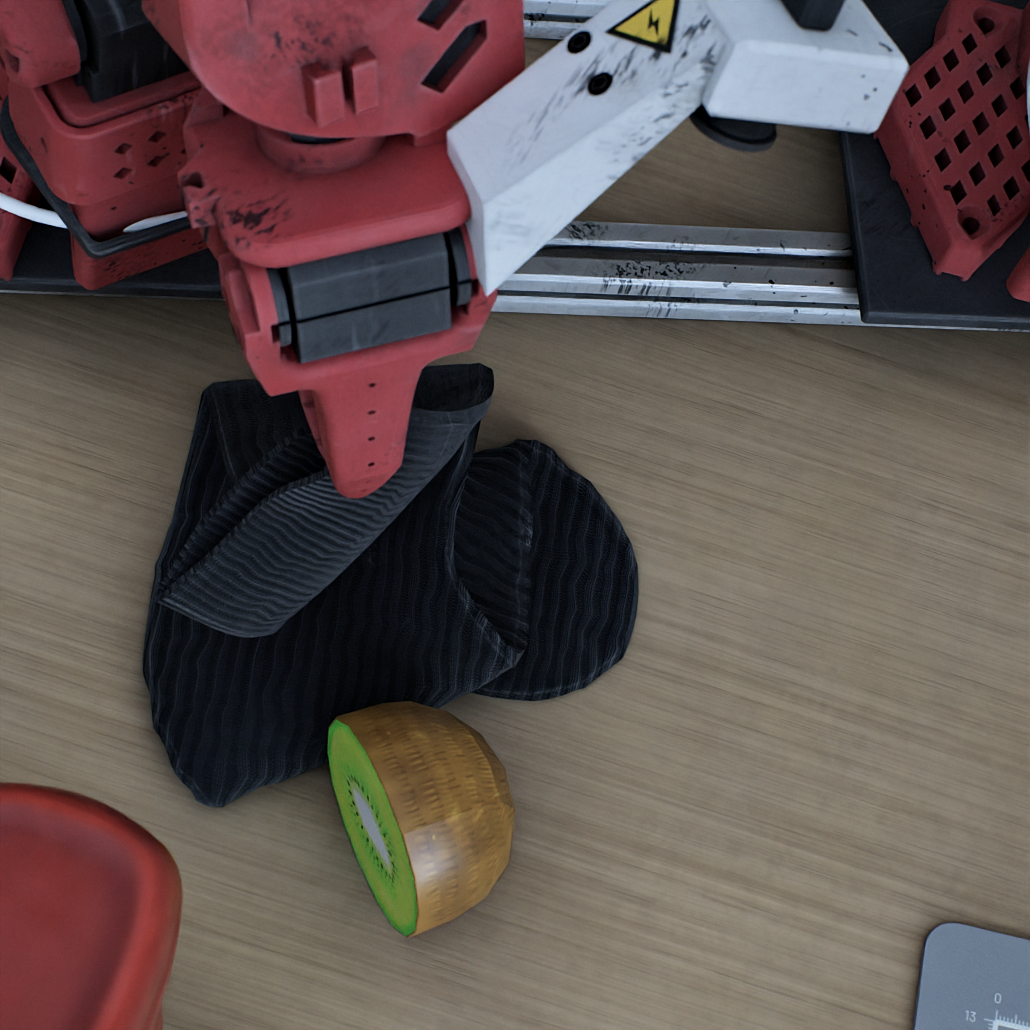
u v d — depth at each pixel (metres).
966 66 0.671
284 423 0.616
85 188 0.533
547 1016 0.580
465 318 0.449
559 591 0.623
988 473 0.666
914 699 0.632
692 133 0.700
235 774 0.581
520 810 0.602
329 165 0.433
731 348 0.670
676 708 0.620
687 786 0.611
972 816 0.620
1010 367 0.682
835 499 0.655
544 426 0.650
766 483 0.653
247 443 0.615
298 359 0.443
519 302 0.657
